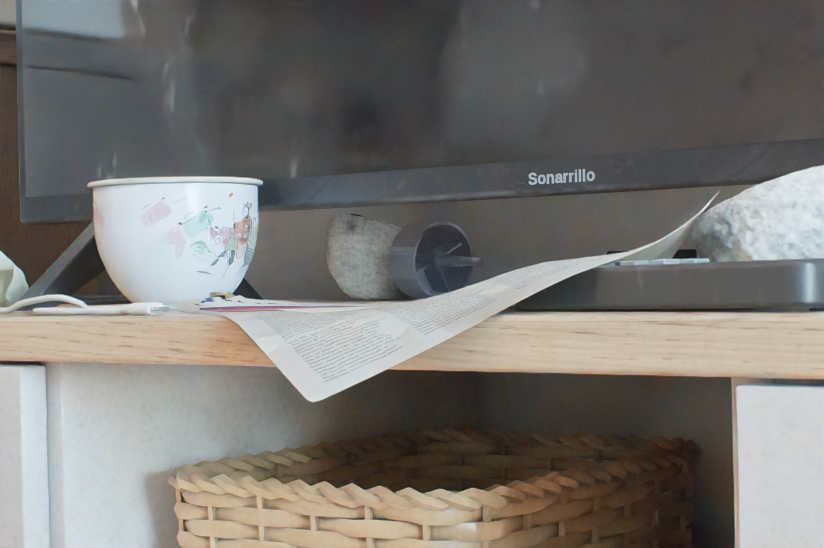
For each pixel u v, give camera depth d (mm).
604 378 1150
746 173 843
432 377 1147
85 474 895
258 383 1006
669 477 951
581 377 1162
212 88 1083
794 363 597
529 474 1068
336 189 1017
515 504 809
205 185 972
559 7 913
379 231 1140
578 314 663
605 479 877
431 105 969
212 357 783
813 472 594
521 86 929
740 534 613
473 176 951
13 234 1359
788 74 828
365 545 815
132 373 923
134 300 999
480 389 1217
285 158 1043
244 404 995
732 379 635
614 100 891
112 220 978
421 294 1107
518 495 804
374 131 997
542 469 1067
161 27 1112
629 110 886
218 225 977
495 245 1207
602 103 896
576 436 1050
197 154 1092
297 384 673
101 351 833
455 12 958
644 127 880
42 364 893
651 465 919
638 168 883
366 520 809
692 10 861
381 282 1144
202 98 1089
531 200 1186
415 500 788
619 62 889
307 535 832
